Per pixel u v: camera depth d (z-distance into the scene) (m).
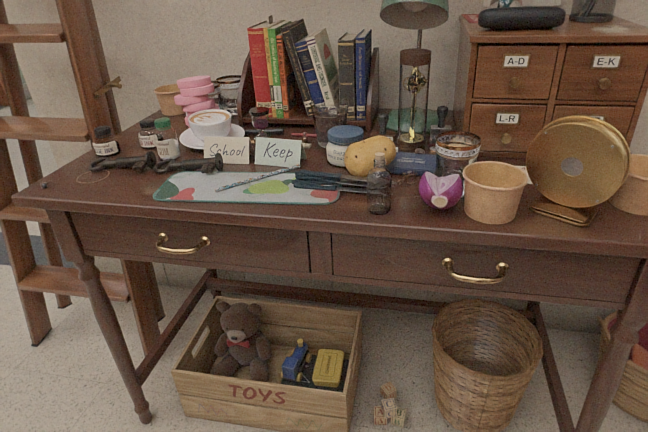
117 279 1.377
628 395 1.171
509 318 1.196
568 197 0.691
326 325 1.371
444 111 0.930
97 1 1.250
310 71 1.040
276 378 1.339
